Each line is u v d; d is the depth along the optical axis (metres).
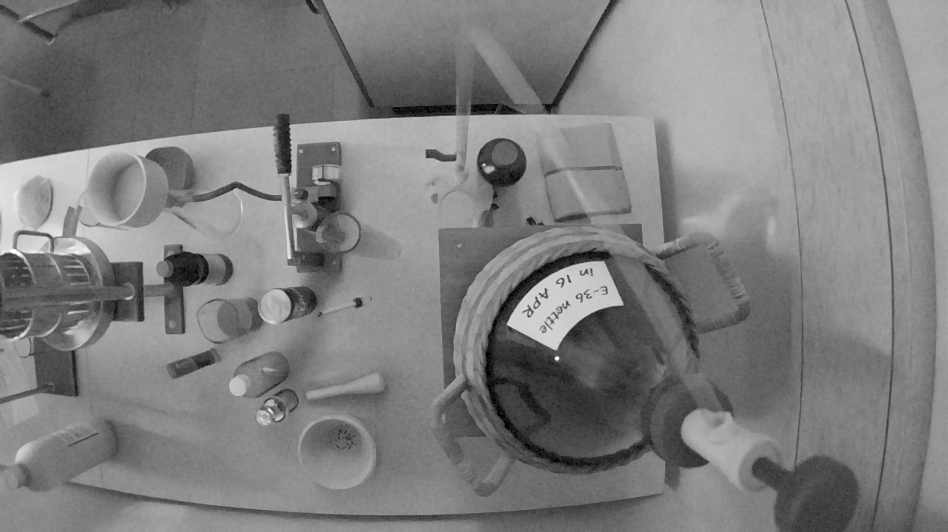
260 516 0.691
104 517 0.604
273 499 0.684
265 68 1.632
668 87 0.733
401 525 0.685
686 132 0.686
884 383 0.277
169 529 0.608
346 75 1.636
